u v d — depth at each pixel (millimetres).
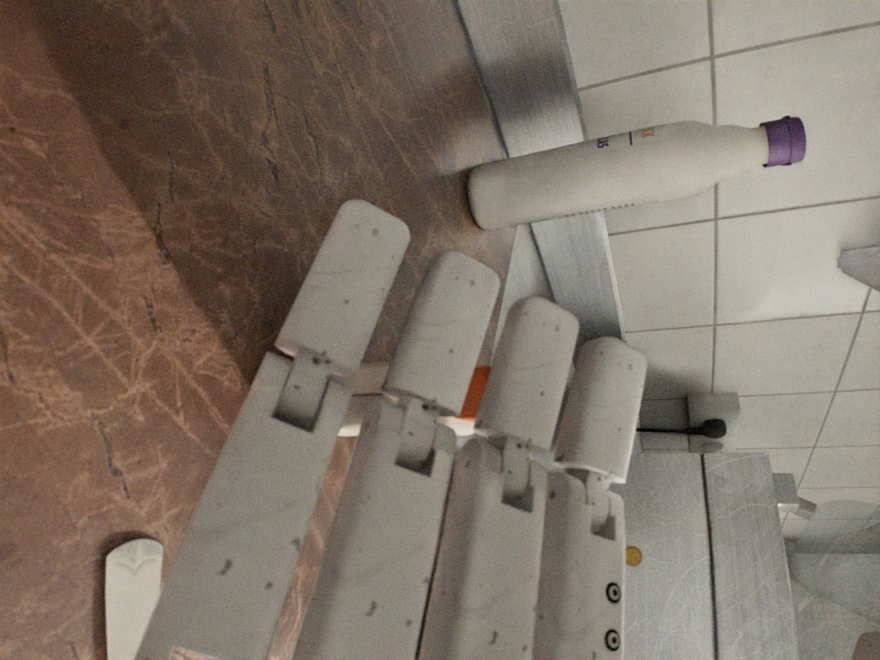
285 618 176
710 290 646
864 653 97
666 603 530
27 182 110
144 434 135
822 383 731
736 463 606
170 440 142
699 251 603
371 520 66
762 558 520
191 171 158
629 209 582
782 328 665
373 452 72
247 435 64
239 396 169
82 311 122
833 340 658
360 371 165
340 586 61
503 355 93
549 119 484
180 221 153
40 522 106
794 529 1165
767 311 649
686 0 401
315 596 65
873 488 937
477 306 87
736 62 429
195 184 159
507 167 380
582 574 79
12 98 107
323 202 223
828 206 511
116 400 128
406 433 77
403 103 307
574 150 359
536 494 82
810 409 787
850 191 491
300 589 186
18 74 108
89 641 111
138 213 139
